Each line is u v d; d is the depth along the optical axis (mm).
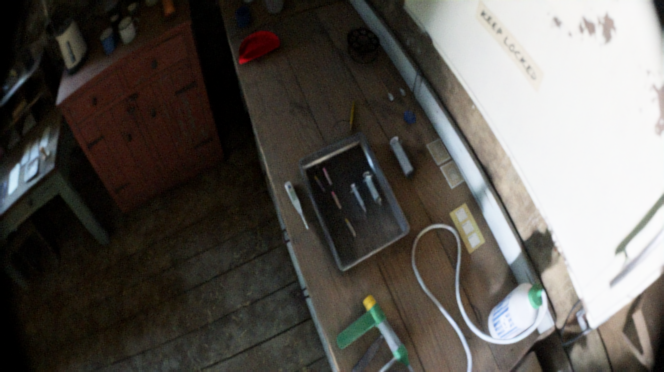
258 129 1076
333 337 799
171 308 1655
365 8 1314
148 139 1646
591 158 319
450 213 967
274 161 1023
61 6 1123
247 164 2107
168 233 1858
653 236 204
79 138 1331
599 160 306
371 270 883
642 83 210
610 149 283
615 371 506
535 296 640
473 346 790
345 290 856
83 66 1221
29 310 1434
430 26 583
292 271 1810
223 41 1983
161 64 1405
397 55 1200
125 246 1789
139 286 1686
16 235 1241
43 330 1403
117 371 1430
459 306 836
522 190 807
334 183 992
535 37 361
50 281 1583
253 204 1979
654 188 218
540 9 335
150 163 1763
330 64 1226
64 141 1340
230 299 1714
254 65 1213
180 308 1661
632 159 249
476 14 458
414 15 619
